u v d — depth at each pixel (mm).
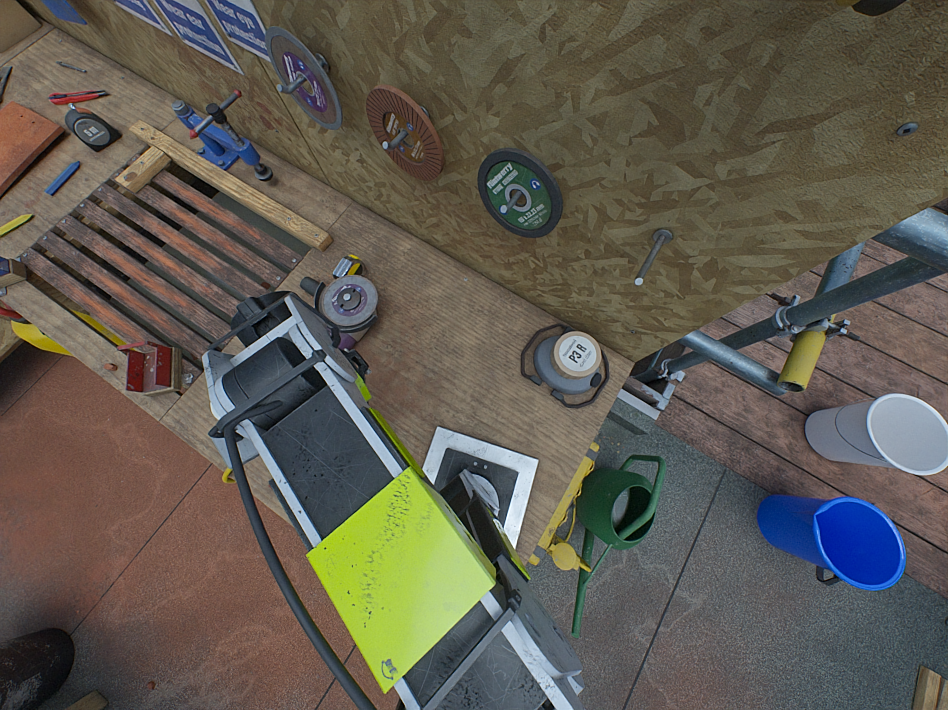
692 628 1225
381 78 415
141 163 771
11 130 800
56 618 1252
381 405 647
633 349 628
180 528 1326
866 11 133
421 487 179
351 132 550
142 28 656
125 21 672
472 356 671
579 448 623
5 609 1261
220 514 1338
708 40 225
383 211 736
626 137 308
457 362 668
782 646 1210
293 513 180
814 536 1067
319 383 223
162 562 1295
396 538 172
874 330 1519
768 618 1232
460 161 461
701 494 1346
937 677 1164
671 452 1388
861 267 1602
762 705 1166
